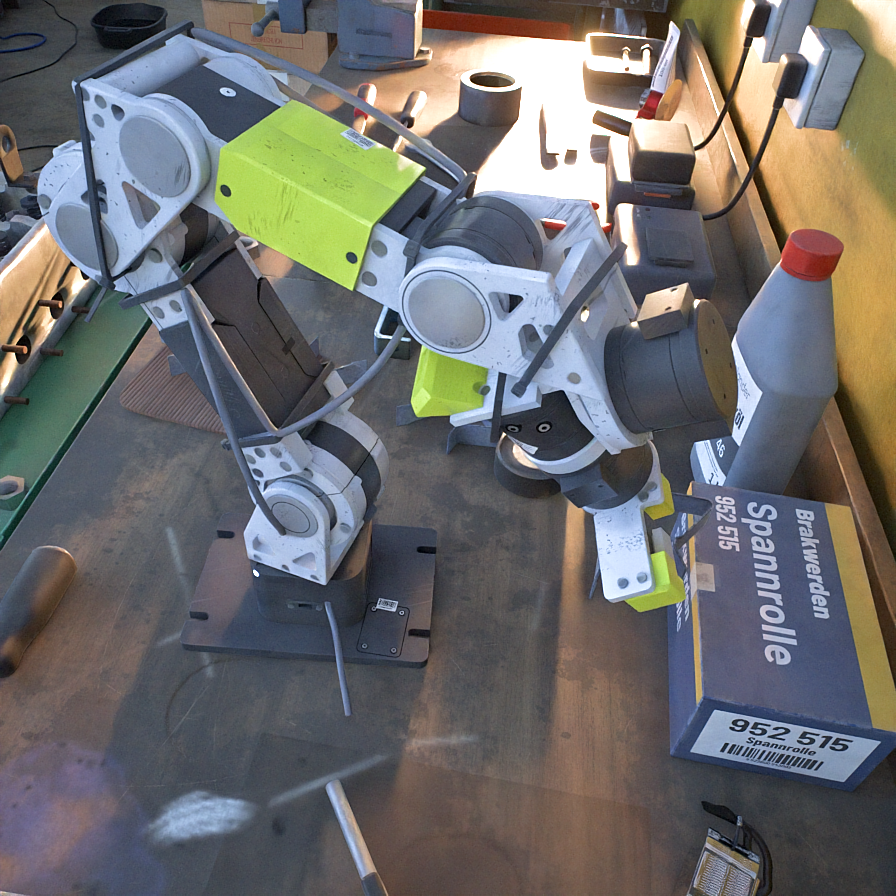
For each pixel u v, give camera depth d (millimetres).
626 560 440
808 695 490
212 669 570
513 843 495
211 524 667
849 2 891
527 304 341
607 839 500
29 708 542
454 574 643
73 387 906
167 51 387
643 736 551
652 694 574
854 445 752
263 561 553
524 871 484
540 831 501
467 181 385
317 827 496
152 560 637
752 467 643
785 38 1022
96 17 4032
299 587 559
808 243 580
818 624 528
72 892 463
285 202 360
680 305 350
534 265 383
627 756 540
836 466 676
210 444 736
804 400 592
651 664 592
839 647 516
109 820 492
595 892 477
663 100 1200
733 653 508
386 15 1424
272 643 577
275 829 494
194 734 535
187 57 394
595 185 1166
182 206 375
